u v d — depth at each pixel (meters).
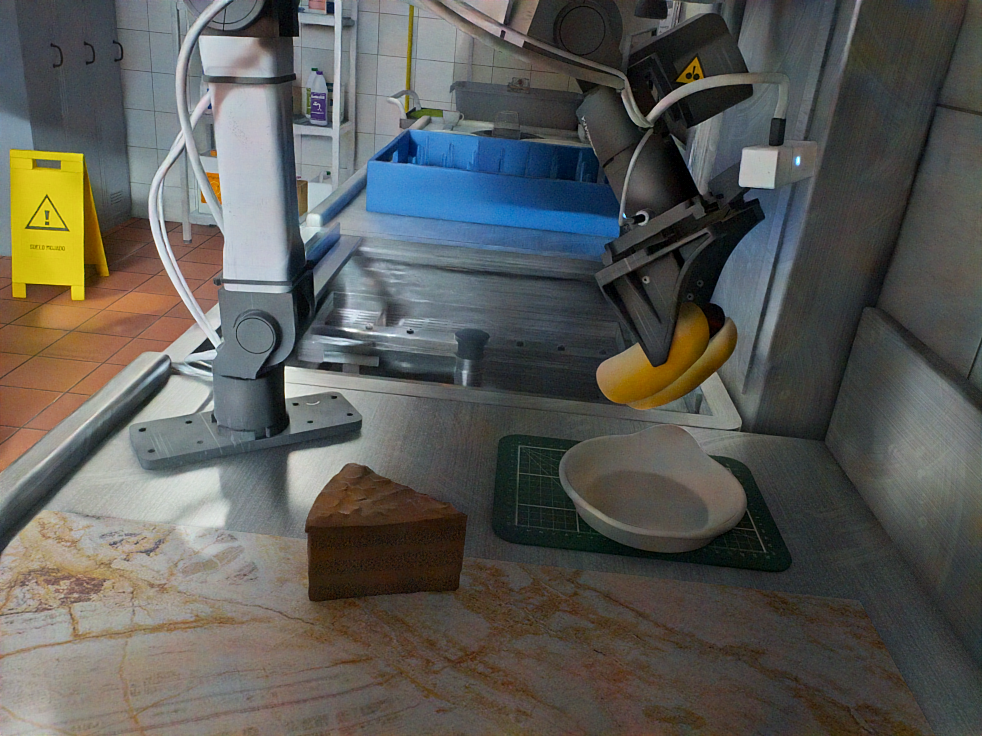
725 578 0.608
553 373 1.220
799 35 0.826
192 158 0.625
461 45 4.182
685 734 0.468
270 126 0.612
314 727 0.448
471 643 0.519
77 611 0.513
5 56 3.456
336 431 0.753
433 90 4.277
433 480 0.697
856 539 0.674
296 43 4.223
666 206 0.589
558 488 0.700
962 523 0.581
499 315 1.439
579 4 0.552
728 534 0.659
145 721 0.441
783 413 0.842
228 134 0.616
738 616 0.568
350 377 0.873
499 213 1.562
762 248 0.873
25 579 0.535
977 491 0.567
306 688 0.473
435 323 1.428
